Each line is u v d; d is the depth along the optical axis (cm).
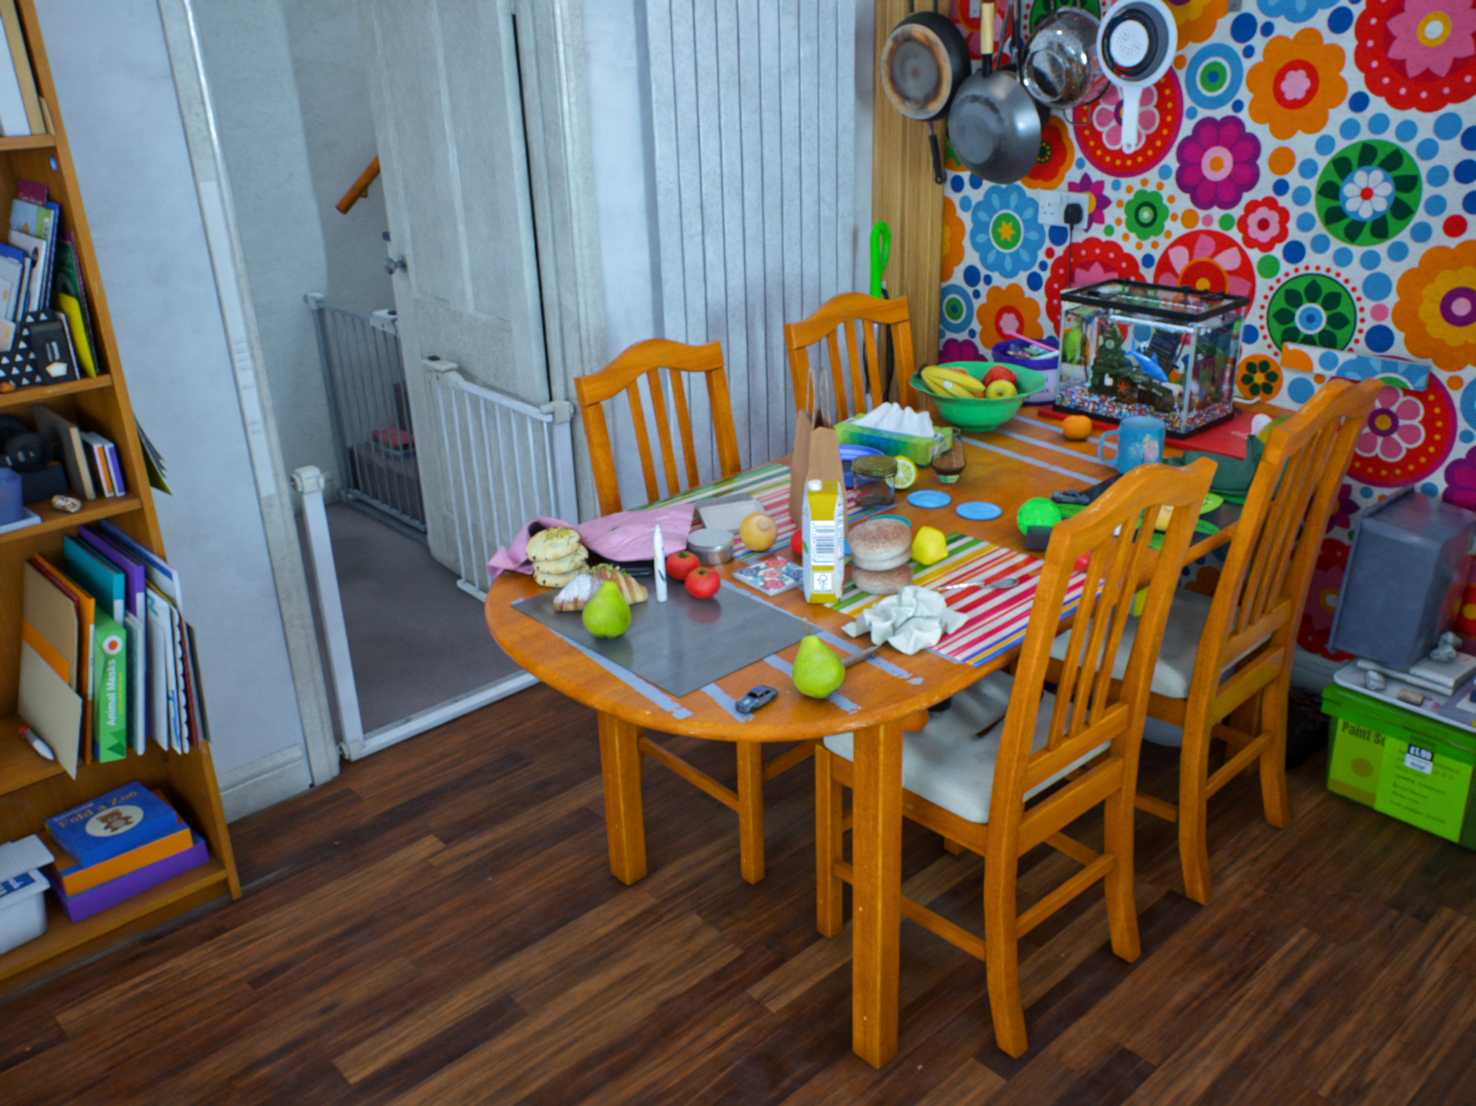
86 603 227.7
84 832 254.1
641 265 327.8
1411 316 282.1
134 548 240.8
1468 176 266.6
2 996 242.5
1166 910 253.4
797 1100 213.2
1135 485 185.5
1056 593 184.5
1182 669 245.6
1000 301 360.1
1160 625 215.2
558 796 295.5
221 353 262.5
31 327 212.2
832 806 236.5
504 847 278.6
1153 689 246.4
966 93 316.1
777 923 253.1
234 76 412.9
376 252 460.5
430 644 367.3
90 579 240.6
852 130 353.4
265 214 430.8
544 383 335.6
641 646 200.3
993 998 219.0
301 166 434.5
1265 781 274.8
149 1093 220.1
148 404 255.7
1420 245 276.8
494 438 364.6
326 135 437.4
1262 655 259.0
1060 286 344.4
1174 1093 212.6
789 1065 220.1
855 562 216.5
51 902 255.6
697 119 327.2
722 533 231.6
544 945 249.6
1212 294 279.5
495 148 317.1
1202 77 300.5
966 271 365.8
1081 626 197.7
